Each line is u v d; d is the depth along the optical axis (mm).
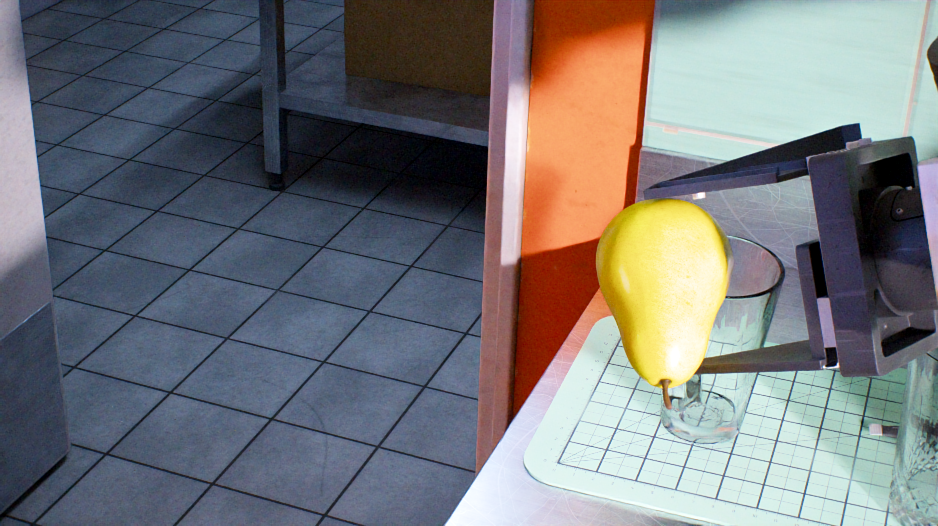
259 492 2373
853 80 1109
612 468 943
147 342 2759
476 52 3206
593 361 1054
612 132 1213
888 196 668
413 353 2754
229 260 3047
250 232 3159
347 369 2699
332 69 3362
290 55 4088
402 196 3334
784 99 1136
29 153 2165
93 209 3231
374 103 3194
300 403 2598
